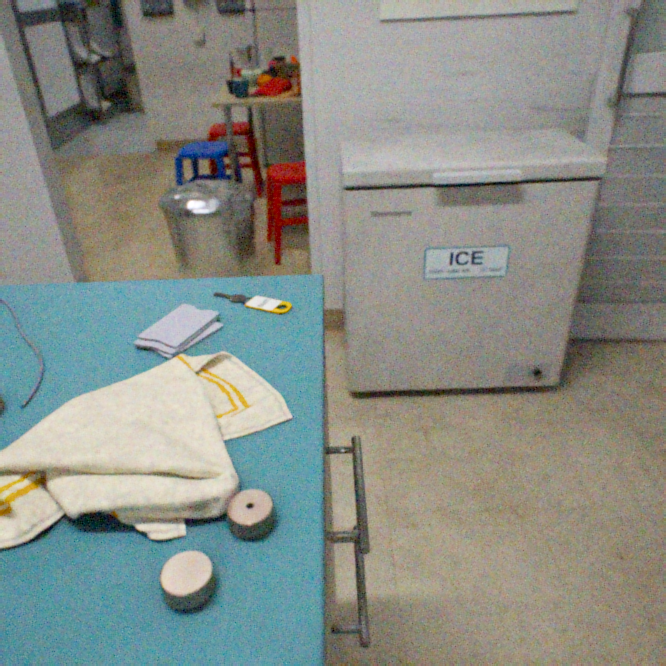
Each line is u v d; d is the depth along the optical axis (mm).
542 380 2026
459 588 1434
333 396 2099
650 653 1289
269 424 591
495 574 1464
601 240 2142
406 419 1977
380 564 1499
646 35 1928
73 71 5823
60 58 5554
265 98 3126
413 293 1848
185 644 402
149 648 401
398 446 1867
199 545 471
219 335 746
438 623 1360
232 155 3262
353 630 692
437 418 1976
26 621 422
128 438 529
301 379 659
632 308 2255
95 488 487
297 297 827
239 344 726
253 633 407
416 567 1488
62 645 405
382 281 1825
